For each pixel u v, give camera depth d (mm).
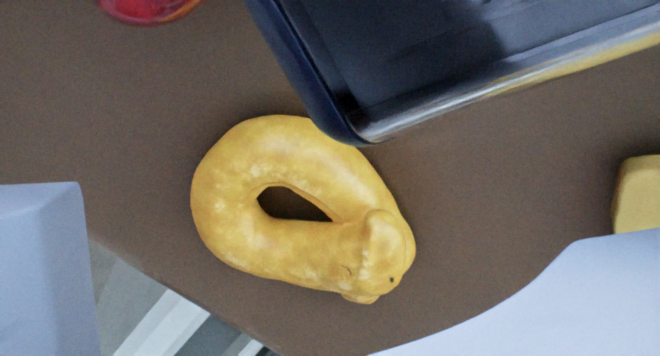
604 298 106
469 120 220
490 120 220
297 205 236
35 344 144
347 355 256
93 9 218
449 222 233
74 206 164
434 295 244
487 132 221
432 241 237
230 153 219
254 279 248
